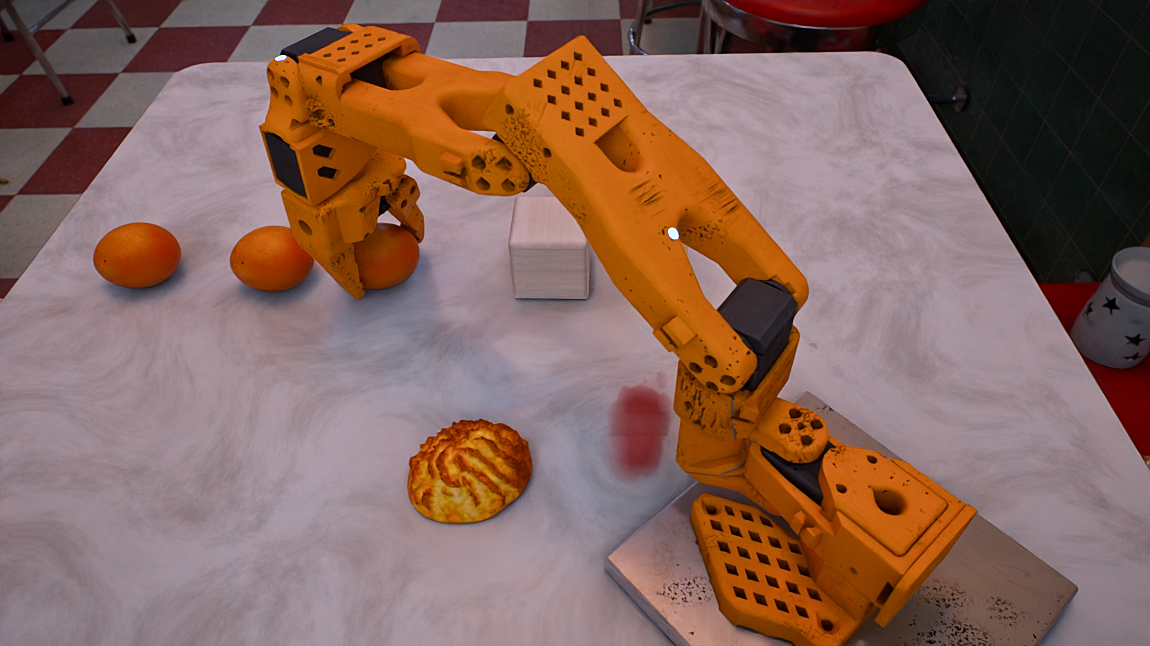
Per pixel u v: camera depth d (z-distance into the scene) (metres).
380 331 0.488
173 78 0.724
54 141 2.049
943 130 0.636
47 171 1.951
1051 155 1.417
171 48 2.413
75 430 0.438
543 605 0.361
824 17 1.066
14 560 0.383
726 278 0.516
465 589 0.367
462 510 0.387
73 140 2.050
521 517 0.394
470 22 2.499
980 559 0.359
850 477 0.309
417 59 0.359
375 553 0.381
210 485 0.411
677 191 0.293
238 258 0.490
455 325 0.490
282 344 0.482
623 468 0.412
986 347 0.468
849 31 1.077
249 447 0.428
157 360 0.474
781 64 0.720
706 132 0.641
